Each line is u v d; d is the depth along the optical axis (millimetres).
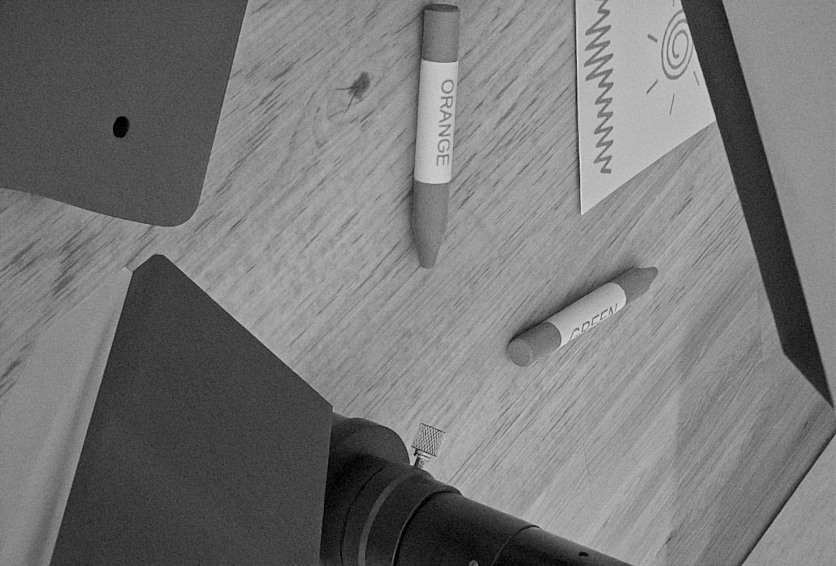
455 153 529
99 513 59
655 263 664
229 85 436
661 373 2447
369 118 489
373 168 497
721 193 697
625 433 2401
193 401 68
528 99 556
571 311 604
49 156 341
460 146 531
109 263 417
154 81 360
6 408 71
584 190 598
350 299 504
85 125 347
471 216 546
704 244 696
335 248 492
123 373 66
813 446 3068
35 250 396
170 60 362
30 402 68
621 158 616
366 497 458
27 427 66
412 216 517
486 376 580
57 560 57
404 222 517
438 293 542
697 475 2656
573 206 599
